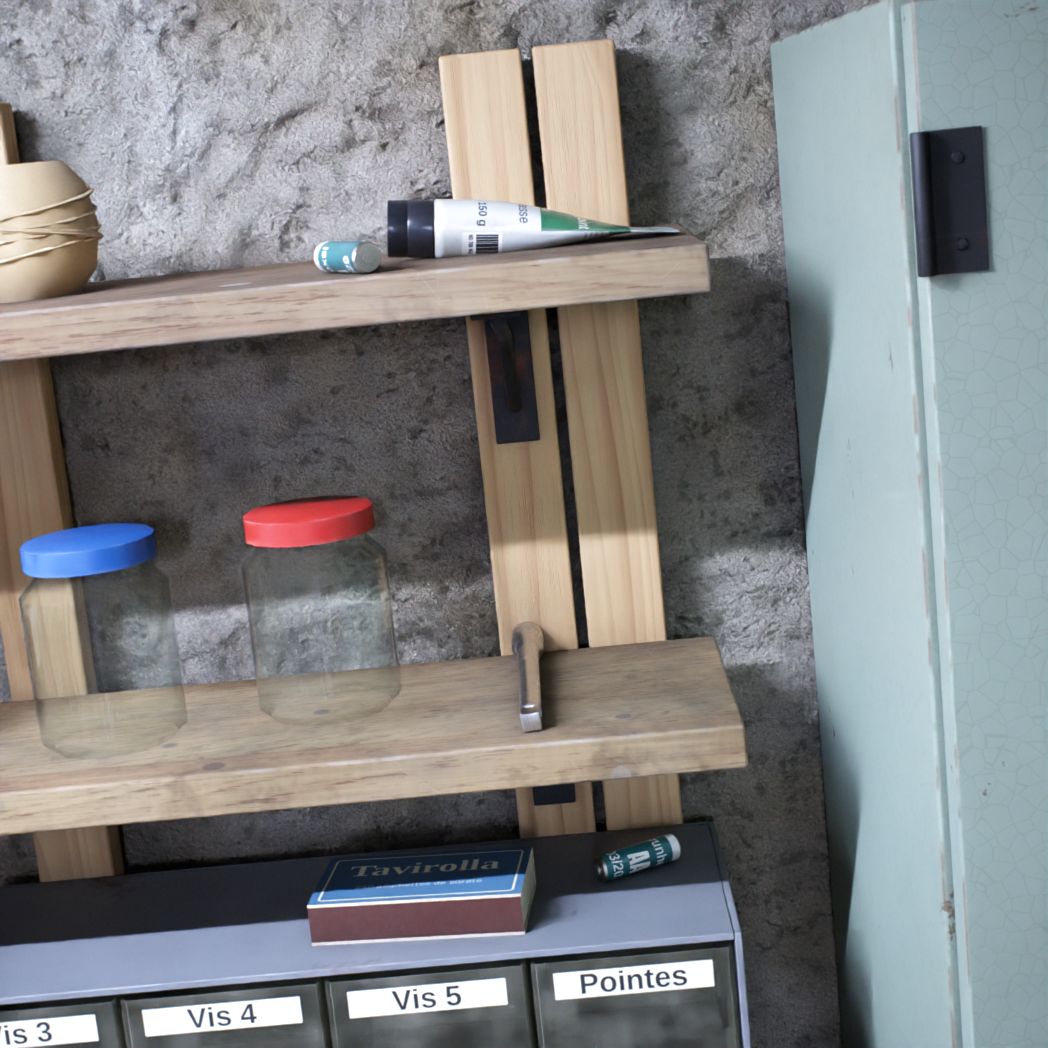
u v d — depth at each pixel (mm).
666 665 1034
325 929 987
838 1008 1164
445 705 1001
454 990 960
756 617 1117
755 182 1076
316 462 1101
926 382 700
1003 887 725
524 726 940
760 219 1080
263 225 1079
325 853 1150
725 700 961
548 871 1057
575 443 1066
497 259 887
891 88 694
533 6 1055
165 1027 966
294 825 1145
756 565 1109
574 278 860
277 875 1092
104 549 951
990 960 730
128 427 1104
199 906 1057
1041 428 691
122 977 974
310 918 986
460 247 933
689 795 1137
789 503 1105
